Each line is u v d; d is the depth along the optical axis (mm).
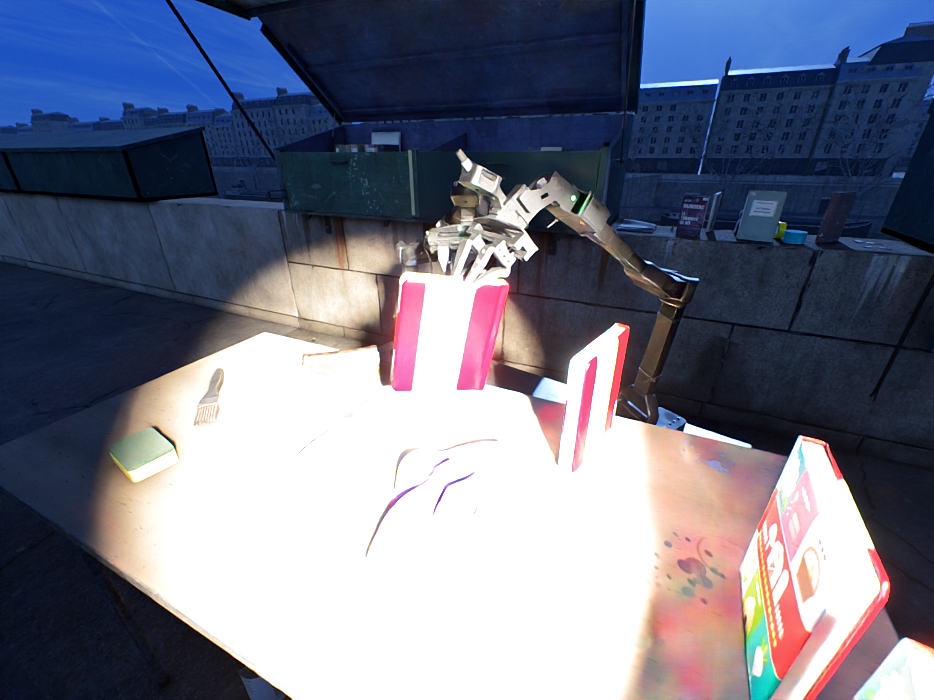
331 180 2350
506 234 605
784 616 340
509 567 497
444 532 525
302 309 3057
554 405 819
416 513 552
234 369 957
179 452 690
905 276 1531
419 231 2358
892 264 1533
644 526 552
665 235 1864
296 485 620
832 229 1682
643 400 848
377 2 1949
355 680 390
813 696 324
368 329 2843
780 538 382
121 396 850
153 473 640
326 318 2983
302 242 2790
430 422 767
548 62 2017
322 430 745
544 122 2339
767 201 1670
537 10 1783
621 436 728
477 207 745
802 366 1793
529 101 2263
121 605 884
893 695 226
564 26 1820
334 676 393
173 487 617
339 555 512
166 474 642
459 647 416
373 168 2201
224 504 587
